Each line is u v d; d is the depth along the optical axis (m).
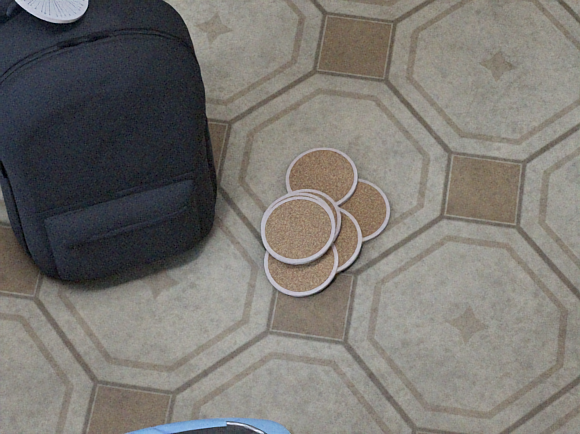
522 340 2.183
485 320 2.196
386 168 2.308
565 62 2.394
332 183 2.278
